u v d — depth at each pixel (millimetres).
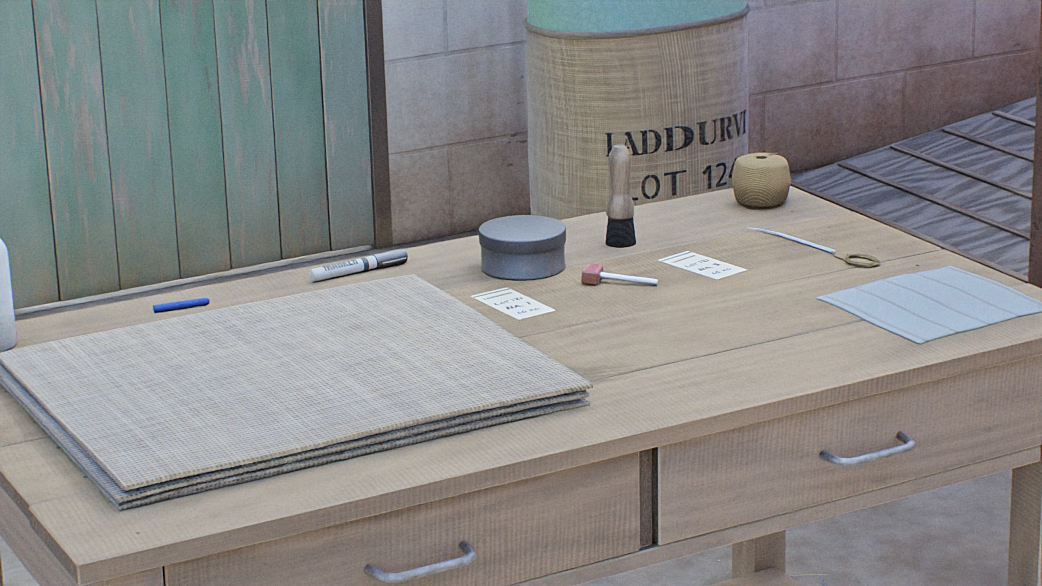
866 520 4112
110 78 5217
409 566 2429
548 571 2517
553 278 2998
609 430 2510
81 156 5234
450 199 5729
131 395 2567
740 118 5195
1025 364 2770
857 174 6027
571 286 2966
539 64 5100
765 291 2929
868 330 2785
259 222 5495
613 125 5046
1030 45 6483
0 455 2488
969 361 2706
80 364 2665
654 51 5037
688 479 2574
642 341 2768
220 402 2536
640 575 3928
